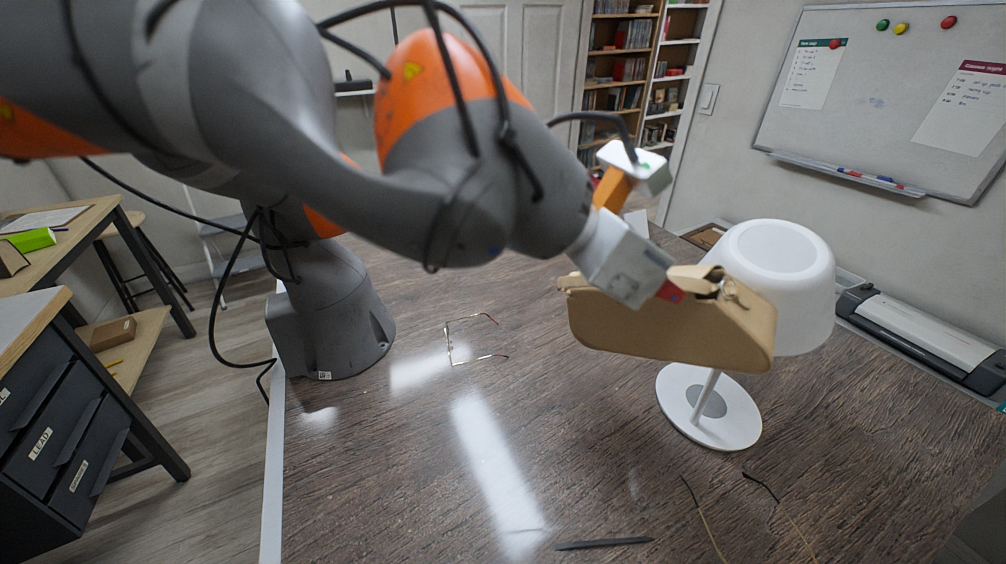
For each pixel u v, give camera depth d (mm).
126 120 240
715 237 1443
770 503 558
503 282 1045
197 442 1601
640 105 3357
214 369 1942
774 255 484
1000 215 927
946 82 951
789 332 479
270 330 719
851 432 650
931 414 676
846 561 497
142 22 212
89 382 1101
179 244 2474
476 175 231
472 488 584
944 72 951
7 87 217
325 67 274
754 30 1339
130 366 1640
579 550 513
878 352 802
